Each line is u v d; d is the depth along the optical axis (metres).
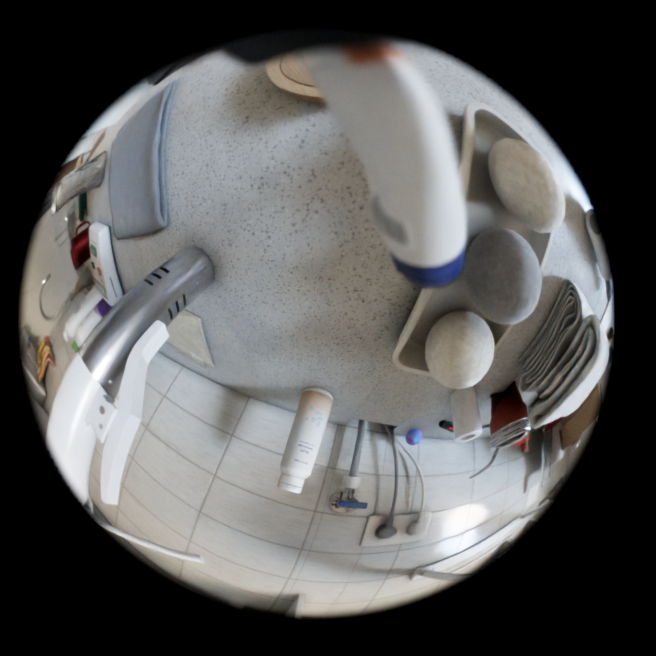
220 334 0.279
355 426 0.387
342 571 0.118
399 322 0.187
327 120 0.088
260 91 0.068
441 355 0.129
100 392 0.068
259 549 0.154
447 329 0.130
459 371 0.117
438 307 0.161
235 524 0.191
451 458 0.318
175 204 0.153
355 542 0.184
